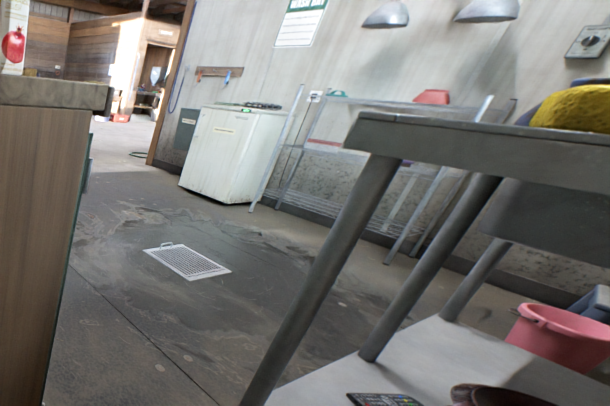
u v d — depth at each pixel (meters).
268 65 3.014
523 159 0.398
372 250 2.344
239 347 1.300
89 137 0.516
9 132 0.436
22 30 0.461
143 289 1.614
